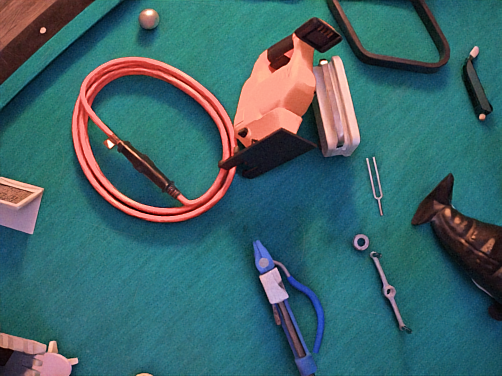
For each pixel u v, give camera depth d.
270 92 0.734
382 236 0.828
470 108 0.856
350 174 0.843
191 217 0.805
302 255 0.826
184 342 0.809
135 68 0.837
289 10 0.884
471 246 0.755
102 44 0.881
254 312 0.814
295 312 0.814
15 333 0.813
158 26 0.884
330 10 0.884
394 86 0.863
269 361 0.803
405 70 0.867
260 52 0.874
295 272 0.822
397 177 0.841
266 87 0.750
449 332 0.804
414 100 0.859
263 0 0.888
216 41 0.878
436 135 0.850
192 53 0.875
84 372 0.803
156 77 0.851
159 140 0.855
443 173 0.841
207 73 0.870
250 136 0.763
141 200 0.841
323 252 0.826
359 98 0.860
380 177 0.841
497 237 0.747
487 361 0.796
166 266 0.826
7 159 0.855
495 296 0.763
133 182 0.846
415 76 0.865
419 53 0.871
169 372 0.802
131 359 0.806
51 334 0.812
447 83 0.863
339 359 0.802
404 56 0.870
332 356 0.803
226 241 0.831
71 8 0.850
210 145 0.852
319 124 0.802
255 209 0.837
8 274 0.827
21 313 0.817
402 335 0.805
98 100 0.866
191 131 0.856
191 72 0.870
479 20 0.880
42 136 0.859
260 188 0.842
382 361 0.800
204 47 0.877
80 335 0.812
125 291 0.821
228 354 0.806
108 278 0.825
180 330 0.812
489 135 0.849
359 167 0.844
